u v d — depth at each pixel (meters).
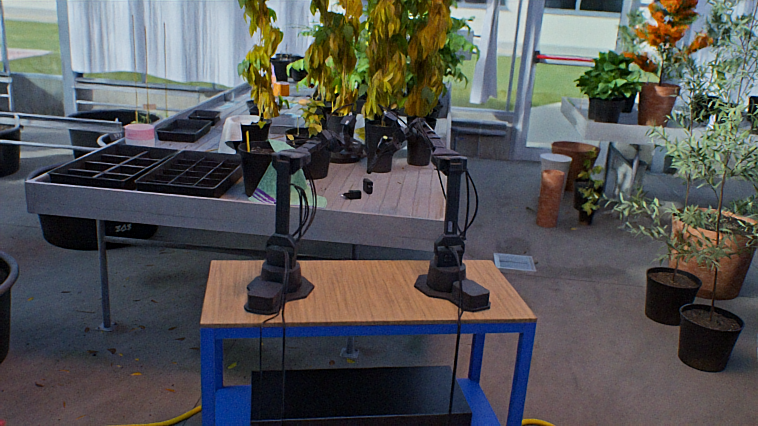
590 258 4.538
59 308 3.433
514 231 4.954
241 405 2.502
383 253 4.396
